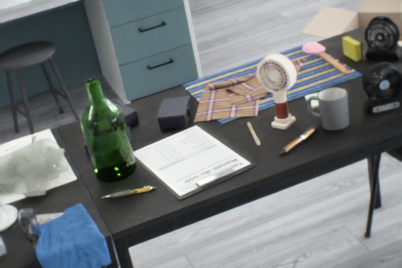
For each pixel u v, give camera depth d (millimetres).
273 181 1939
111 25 3899
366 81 2061
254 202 3160
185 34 4060
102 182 2049
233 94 2351
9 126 4261
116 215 1896
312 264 2747
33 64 3796
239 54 4547
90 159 2175
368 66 2367
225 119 2227
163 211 1872
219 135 2157
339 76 2335
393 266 2658
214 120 2243
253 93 2331
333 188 3142
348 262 2720
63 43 4477
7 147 2335
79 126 2376
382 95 2110
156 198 1930
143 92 4106
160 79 4111
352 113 2125
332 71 2375
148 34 3987
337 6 4937
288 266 2762
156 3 3937
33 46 3983
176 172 2016
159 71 4091
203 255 2912
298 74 2401
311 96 2083
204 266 2852
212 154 2064
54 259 1794
